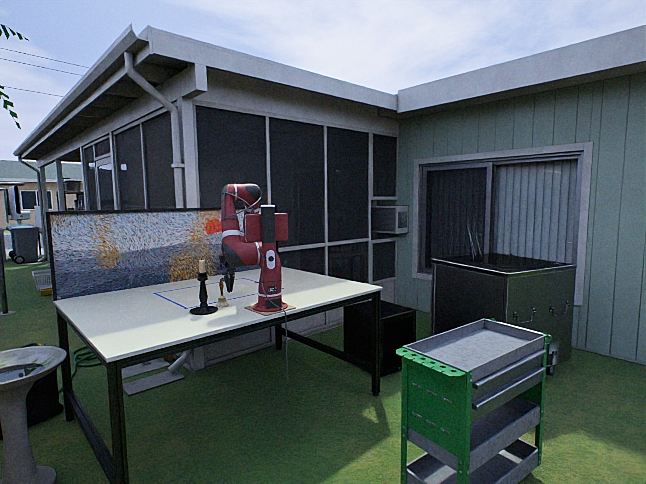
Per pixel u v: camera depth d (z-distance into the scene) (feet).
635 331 11.260
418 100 14.178
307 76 11.849
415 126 16.111
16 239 30.355
